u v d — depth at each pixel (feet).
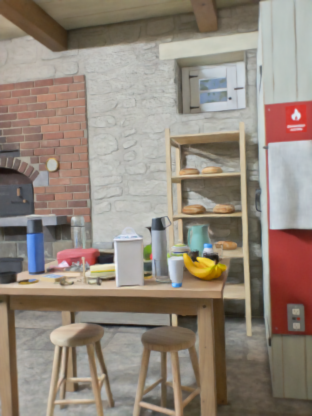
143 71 12.037
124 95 12.172
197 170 11.040
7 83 13.043
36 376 8.134
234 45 11.385
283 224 6.409
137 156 12.165
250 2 11.243
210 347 4.845
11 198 13.665
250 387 7.338
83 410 6.749
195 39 11.635
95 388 6.006
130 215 12.268
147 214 12.142
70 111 12.533
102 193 12.423
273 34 6.764
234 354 8.856
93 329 6.448
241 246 11.516
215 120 11.607
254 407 6.651
